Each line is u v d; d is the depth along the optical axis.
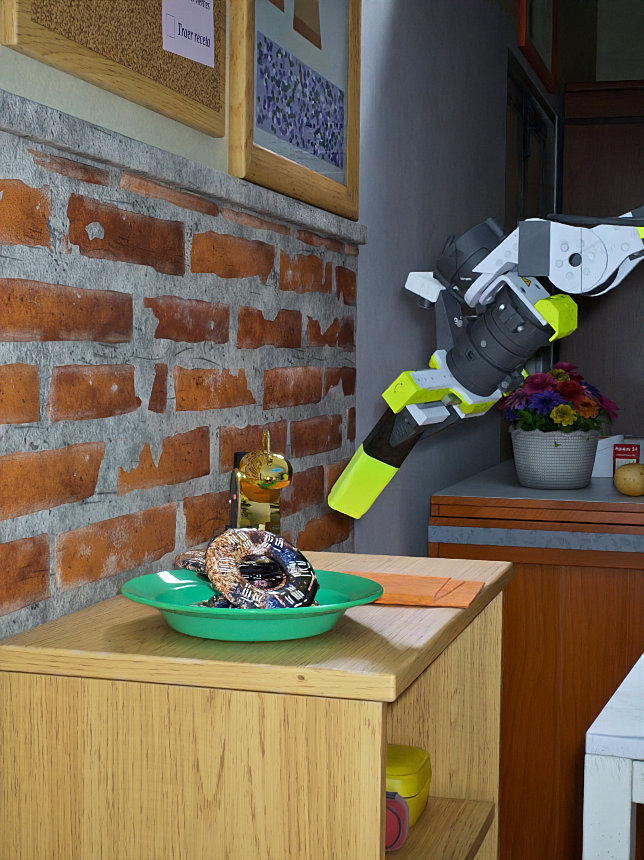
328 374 2.112
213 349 1.639
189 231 1.554
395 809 1.471
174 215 1.511
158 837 1.116
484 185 3.447
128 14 1.347
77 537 1.297
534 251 1.204
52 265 1.241
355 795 1.069
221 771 1.099
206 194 1.579
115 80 1.325
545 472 2.760
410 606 1.346
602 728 1.030
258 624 1.151
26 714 1.143
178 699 1.106
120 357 1.386
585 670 2.621
